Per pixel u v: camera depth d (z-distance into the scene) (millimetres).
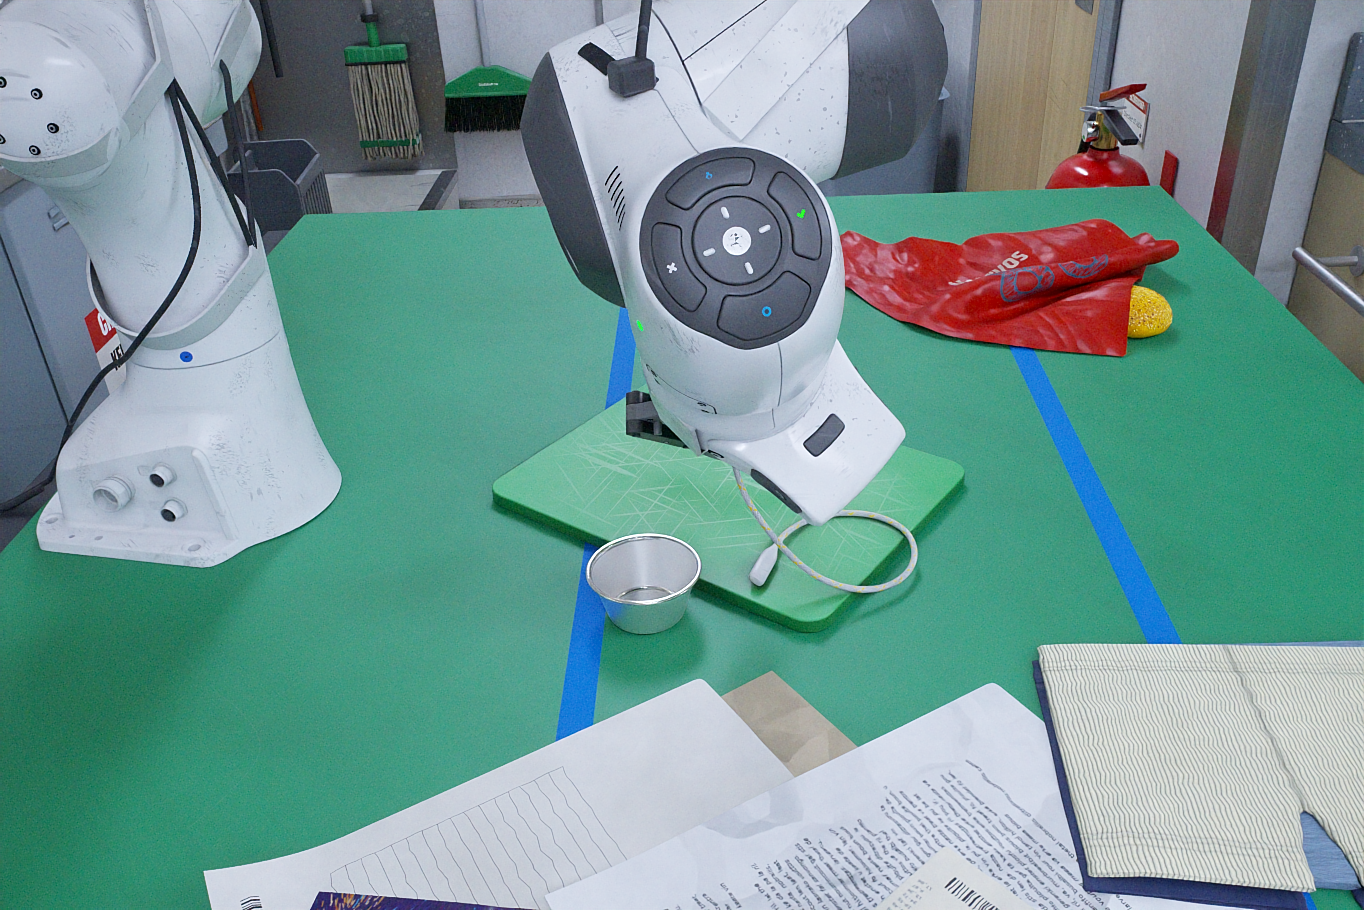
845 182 2992
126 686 730
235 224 779
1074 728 652
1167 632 730
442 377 1081
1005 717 672
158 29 684
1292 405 967
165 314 776
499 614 776
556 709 695
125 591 816
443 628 765
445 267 1320
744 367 425
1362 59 1336
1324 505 842
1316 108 1390
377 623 773
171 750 680
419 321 1193
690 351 422
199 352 795
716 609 770
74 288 1687
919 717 676
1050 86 2166
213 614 789
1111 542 814
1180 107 1596
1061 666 694
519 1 3349
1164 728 647
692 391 459
